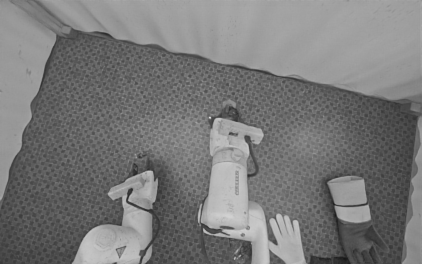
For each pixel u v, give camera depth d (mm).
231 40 528
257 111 667
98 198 633
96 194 634
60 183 638
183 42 617
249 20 444
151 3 449
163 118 664
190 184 639
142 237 357
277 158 649
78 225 623
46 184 638
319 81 668
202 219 299
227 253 615
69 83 677
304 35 444
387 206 632
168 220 626
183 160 647
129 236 340
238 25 459
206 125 661
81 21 641
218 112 666
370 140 656
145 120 663
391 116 666
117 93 673
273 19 417
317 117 665
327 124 662
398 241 619
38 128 659
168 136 657
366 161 648
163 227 623
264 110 667
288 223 613
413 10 321
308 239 620
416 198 619
